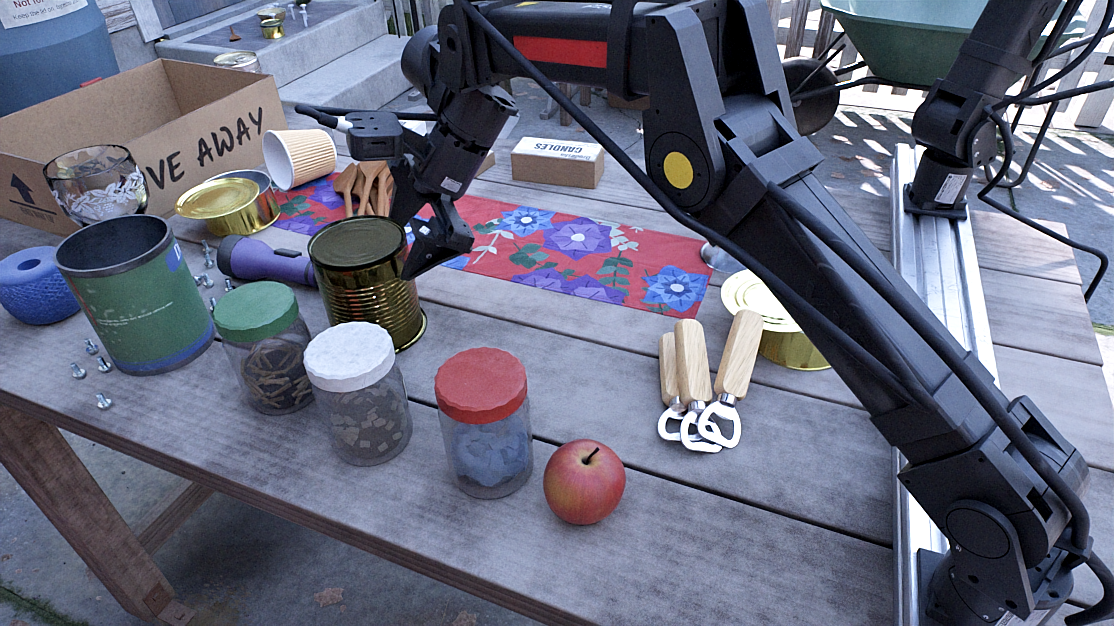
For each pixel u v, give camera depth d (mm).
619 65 435
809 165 407
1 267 763
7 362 740
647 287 805
